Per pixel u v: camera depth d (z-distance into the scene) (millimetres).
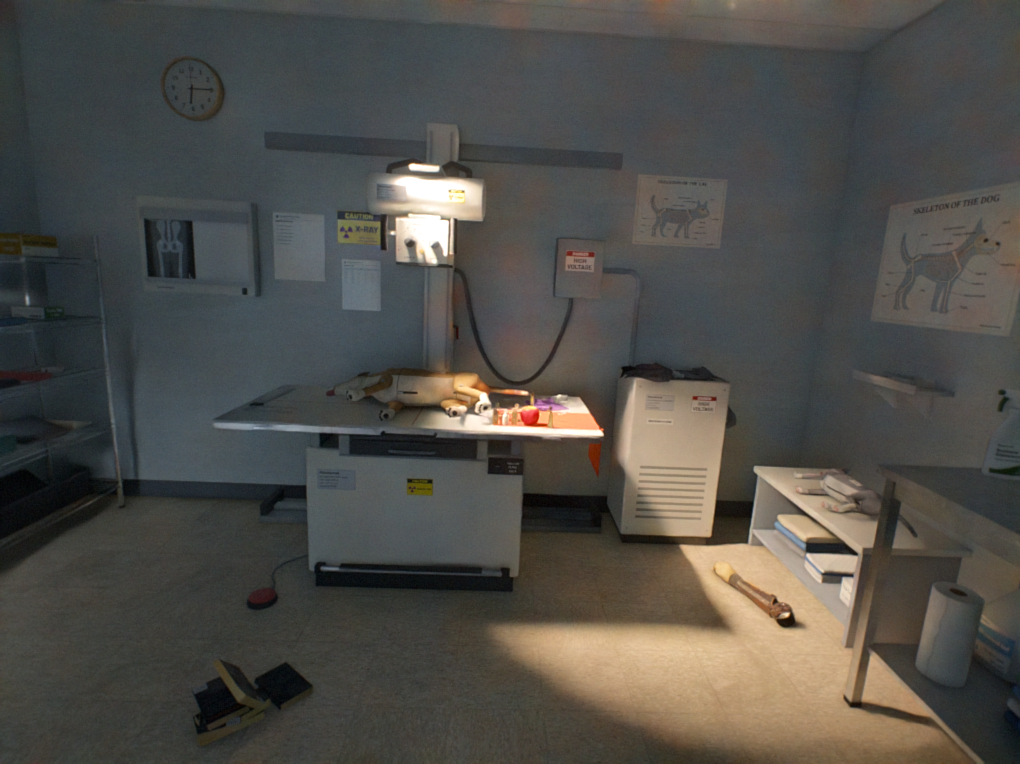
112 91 2784
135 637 1999
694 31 2708
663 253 3022
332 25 2753
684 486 2849
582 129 2883
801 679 1958
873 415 2665
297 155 2868
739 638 2172
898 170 2568
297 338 3057
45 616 2090
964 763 1637
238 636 2033
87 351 3038
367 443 2157
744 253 3034
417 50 2786
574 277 2935
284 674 1825
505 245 2989
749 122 2900
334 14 2724
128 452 3159
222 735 1597
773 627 2254
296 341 3060
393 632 2101
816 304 3102
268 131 2842
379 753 1569
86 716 1644
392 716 1702
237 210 2843
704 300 3080
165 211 2822
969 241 2153
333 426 2053
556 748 1616
